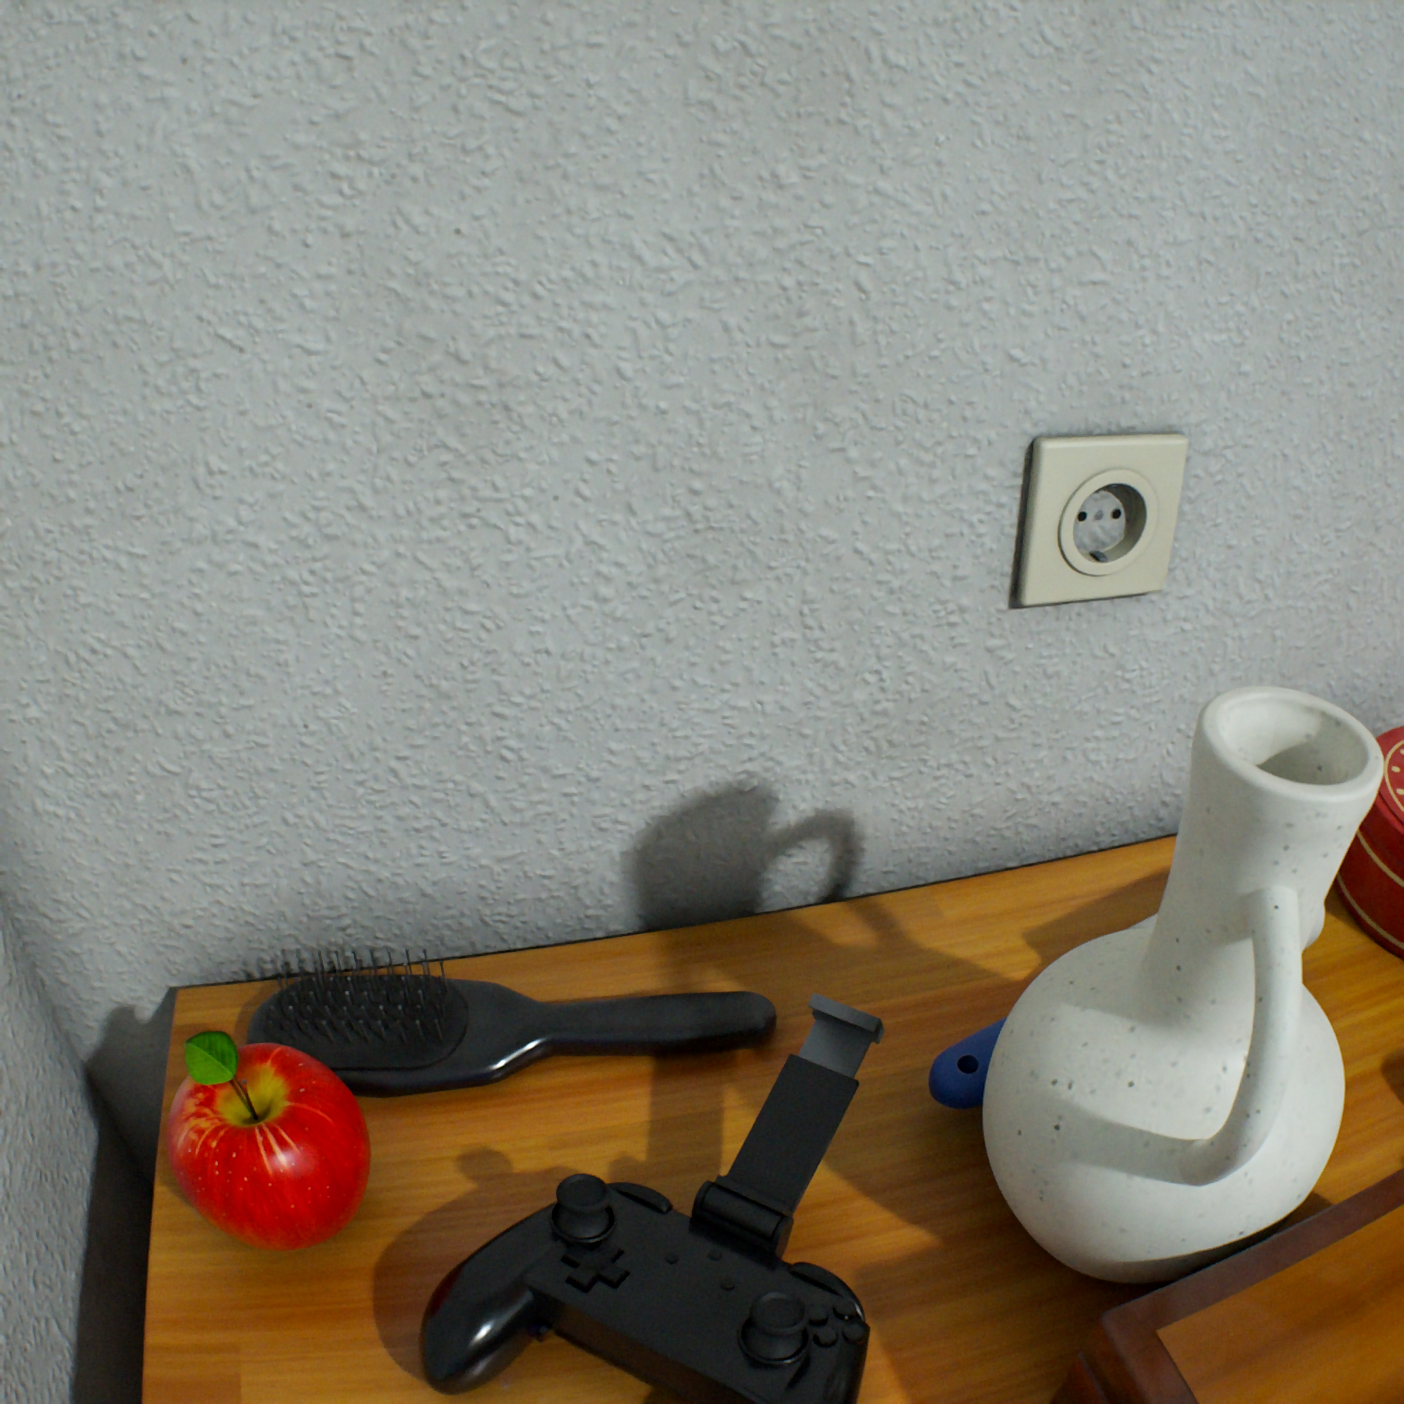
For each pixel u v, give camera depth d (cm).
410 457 43.1
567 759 51.6
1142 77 40.8
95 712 45.1
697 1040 48.4
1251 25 40.1
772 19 37.2
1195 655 57.0
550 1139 45.2
